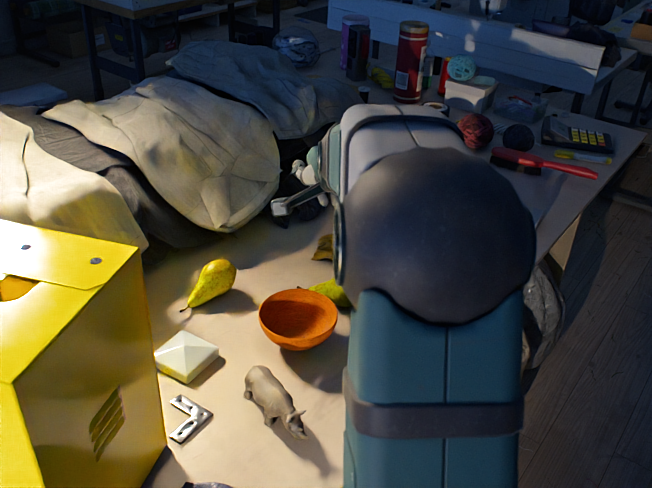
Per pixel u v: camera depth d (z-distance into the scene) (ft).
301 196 2.387
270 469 2.632
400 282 0.933
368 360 0.962
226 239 4.029
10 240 2.143
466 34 8.300
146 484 2.542
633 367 7.262
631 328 7.837
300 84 4.243
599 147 5.401
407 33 5.791
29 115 4.233
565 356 7.353
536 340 6.395
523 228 0.973
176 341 3.131
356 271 0.979
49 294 1.928
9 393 1.644
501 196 0.958
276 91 4.286
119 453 2.283
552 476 5.972
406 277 0.929
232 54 4.911
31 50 14.827
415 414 0.954
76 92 13.198
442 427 0.959
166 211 3.798
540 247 4.151
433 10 8.447
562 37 7.692
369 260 0.951
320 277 3.751
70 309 1.877
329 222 4.266
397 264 0.928
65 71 14.182
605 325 7.858
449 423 0.960
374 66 6.698
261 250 3.949
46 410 1.797
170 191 3.712
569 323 7.853
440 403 0.963
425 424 0.956
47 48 15.419
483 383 0.966
